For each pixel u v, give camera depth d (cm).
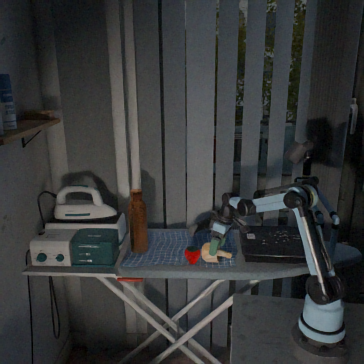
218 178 174.3
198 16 156.0
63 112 168.6
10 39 150.7
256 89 165.1
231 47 160.5
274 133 167.6
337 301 98.2
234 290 247.5
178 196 182.6
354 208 192.6
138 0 153.5
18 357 159.2
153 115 171.6
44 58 175.5
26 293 166.2
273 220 183.8
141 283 210.0
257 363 102.4
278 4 149.6
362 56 170.1
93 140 172.5
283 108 167.9
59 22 158.3
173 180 177.9
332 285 96.7
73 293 215.0
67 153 174.4
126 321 218.6
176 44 160.9
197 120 169.3
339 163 173.1
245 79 159.2
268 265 141.8
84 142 178.5
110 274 141.2
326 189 172.1
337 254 149.2
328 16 149.4
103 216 159.4
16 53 155.7
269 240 150.3
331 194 175.0
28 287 156.8
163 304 205.2
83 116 175.2
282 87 163.6
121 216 164.7
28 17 166.3
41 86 179.7
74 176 179.2
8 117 131.3
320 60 155.6
